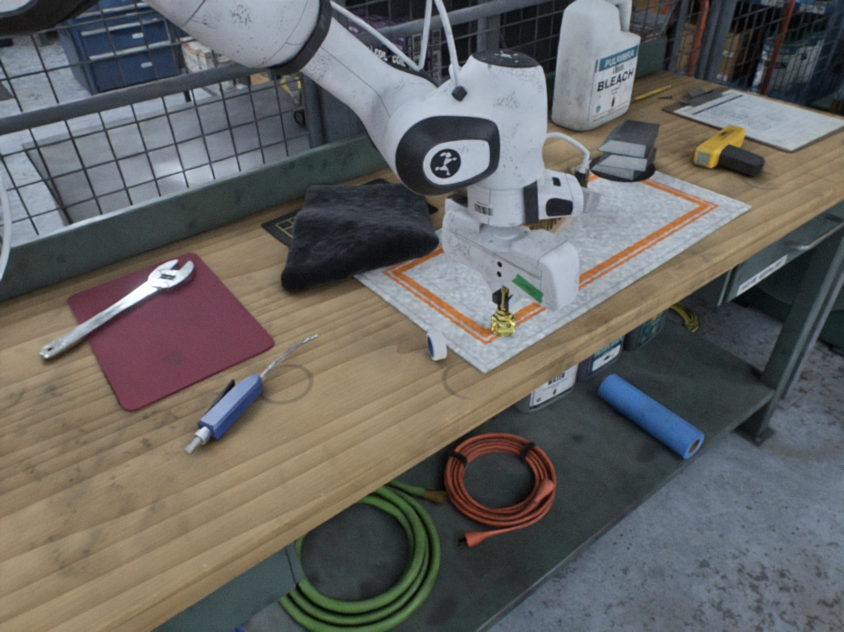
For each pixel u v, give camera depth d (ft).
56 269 3.312
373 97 2.324
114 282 3.312
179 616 2.198
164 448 2.426
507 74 2.042
